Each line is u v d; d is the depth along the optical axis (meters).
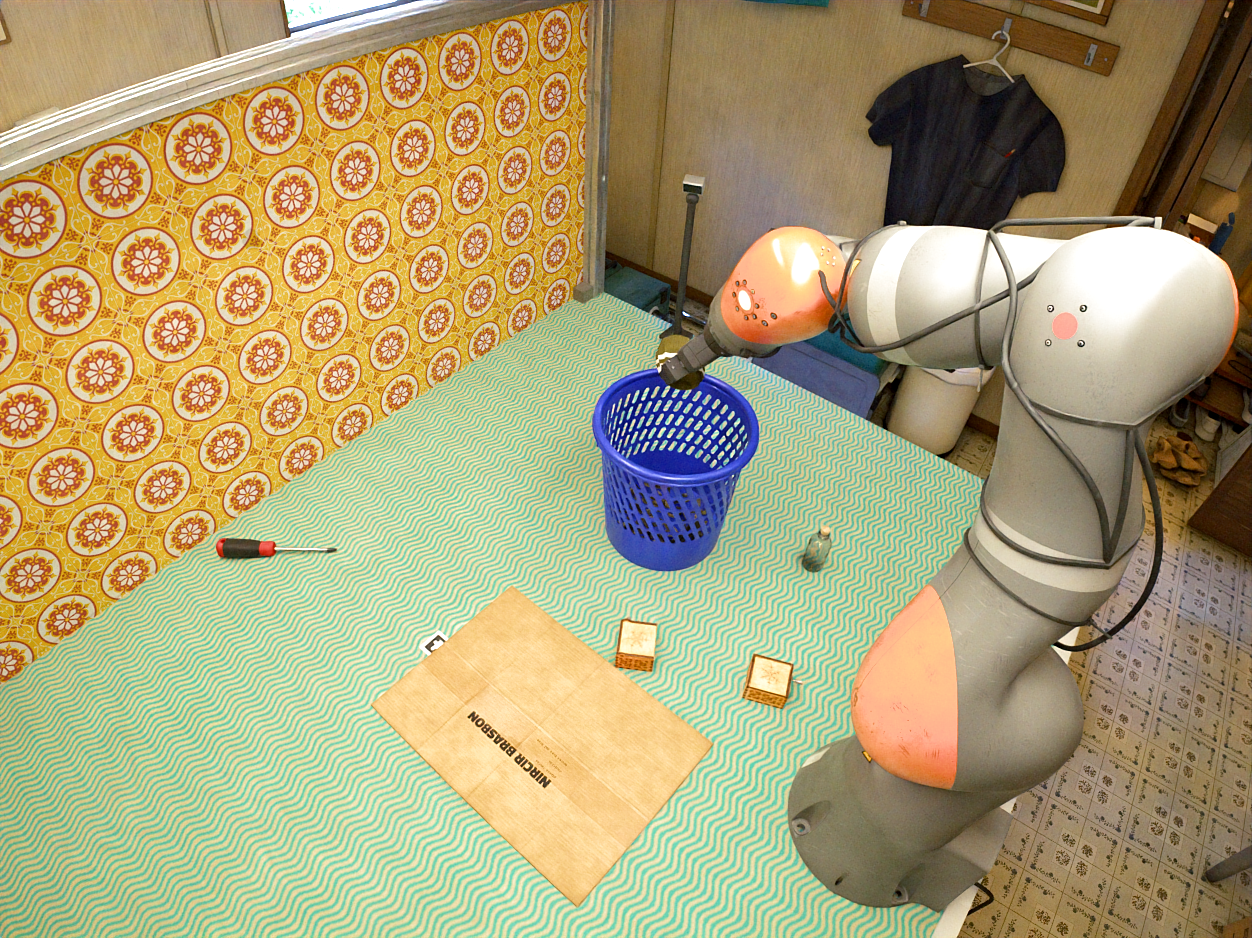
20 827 0.869
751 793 0.994
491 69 1.266
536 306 1.733
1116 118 1.919
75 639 1.087
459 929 0.849
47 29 1.351
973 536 0.632
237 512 1.286
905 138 2.311
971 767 0.642
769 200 2.817
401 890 0.877
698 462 1.341
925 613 0.661
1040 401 0.496
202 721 1.014
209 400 1.131
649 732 1.049
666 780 0.999
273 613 1.155
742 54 2.529
